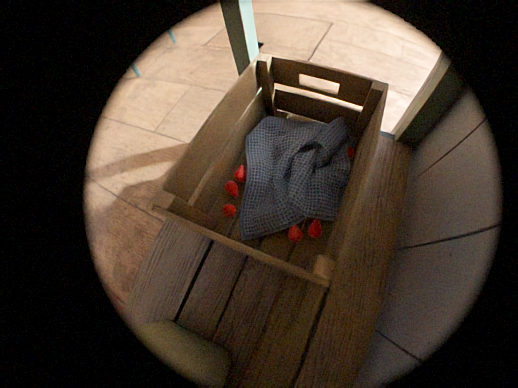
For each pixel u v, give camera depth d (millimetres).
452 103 338
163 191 250
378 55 951
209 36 1051
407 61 941
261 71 374
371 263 375
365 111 373
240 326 335
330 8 1196
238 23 341
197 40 1041
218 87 856
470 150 254
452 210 263
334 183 396
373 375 273
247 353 317
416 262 309
